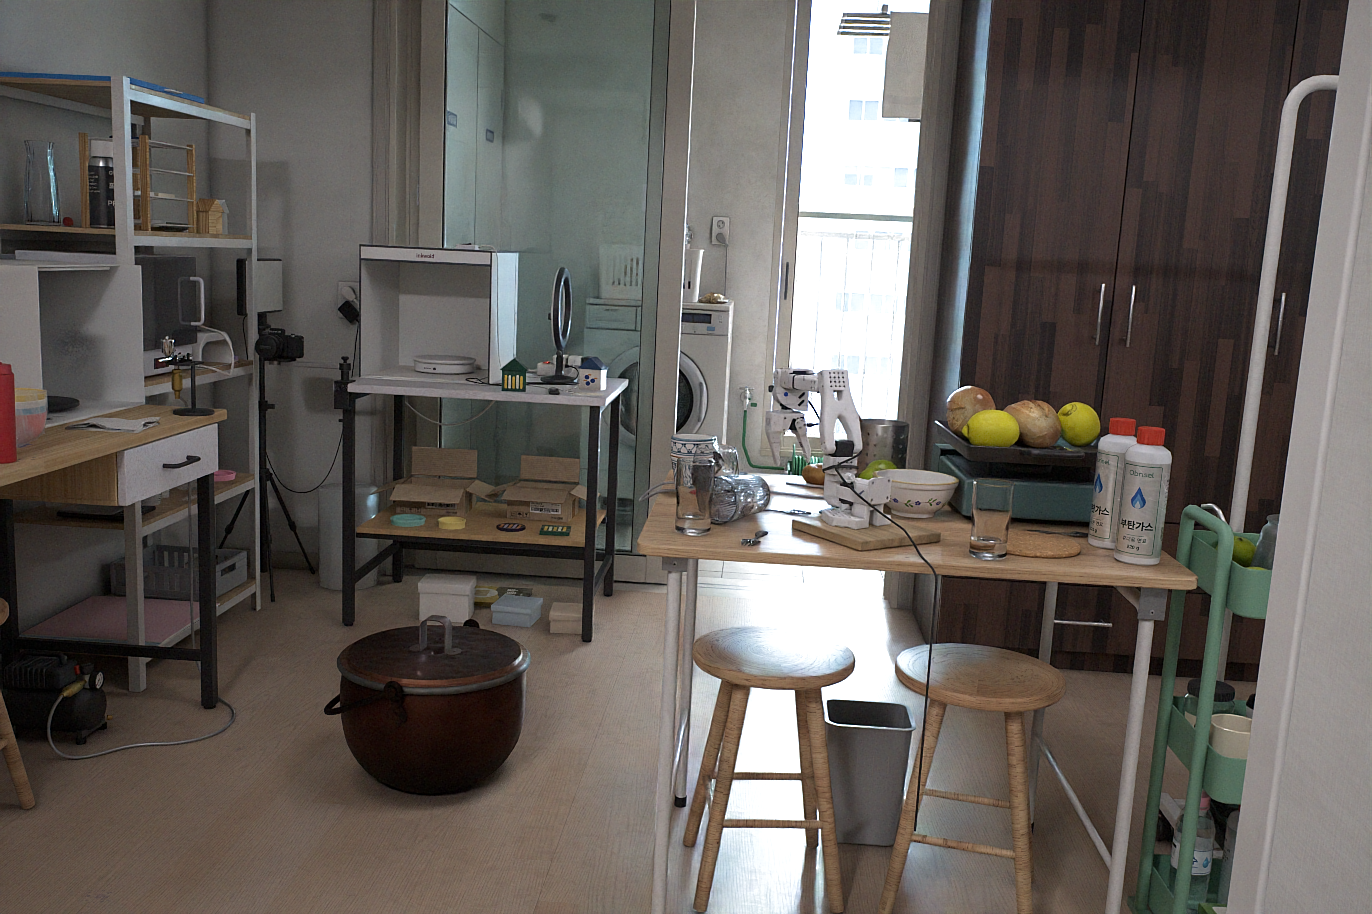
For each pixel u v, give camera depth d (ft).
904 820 7.123
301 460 13.934
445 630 8.624
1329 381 1.839
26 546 10.456
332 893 7.203
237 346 13.762
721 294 18.408
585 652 11.727
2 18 9.711
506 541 12.024
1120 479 6.453
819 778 7.208
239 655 11.172
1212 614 6.069
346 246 13.491
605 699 10.527
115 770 8.688
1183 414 11.286
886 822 8.069
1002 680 7.046
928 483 7.357
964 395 7.304
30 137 10.170
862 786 8.027
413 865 7.572
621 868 7.661
